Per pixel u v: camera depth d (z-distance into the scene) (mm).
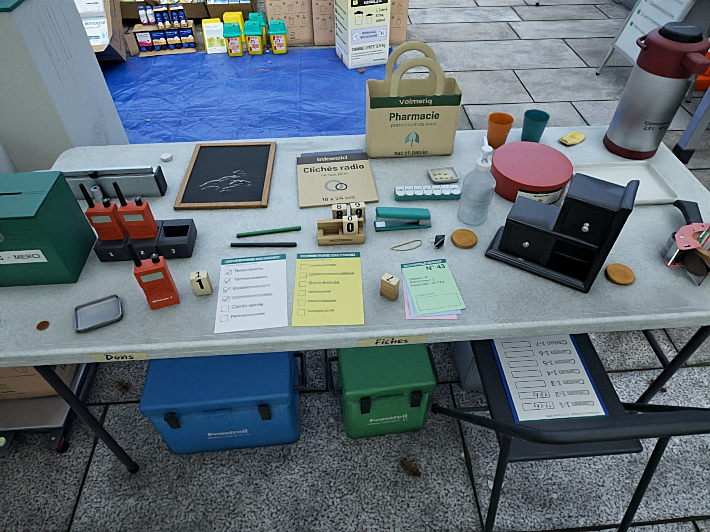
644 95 1254
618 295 1021
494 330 970
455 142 1442
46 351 930
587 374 1210
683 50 1149
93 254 1116
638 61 1248
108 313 992
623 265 1066
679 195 1259
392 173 1333
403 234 1158
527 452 1075
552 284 1044
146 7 3589
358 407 1401
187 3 3842
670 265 1077
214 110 3073
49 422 1500
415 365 1399
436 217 1201
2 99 1443
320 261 1095
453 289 1032
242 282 1052
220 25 3638
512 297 1019
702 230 1072
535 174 1211
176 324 974
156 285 959
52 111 1483
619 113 1341
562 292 1028
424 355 1422
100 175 1224
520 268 1070
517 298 1017
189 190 1271
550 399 1162
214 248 1128
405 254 1111
